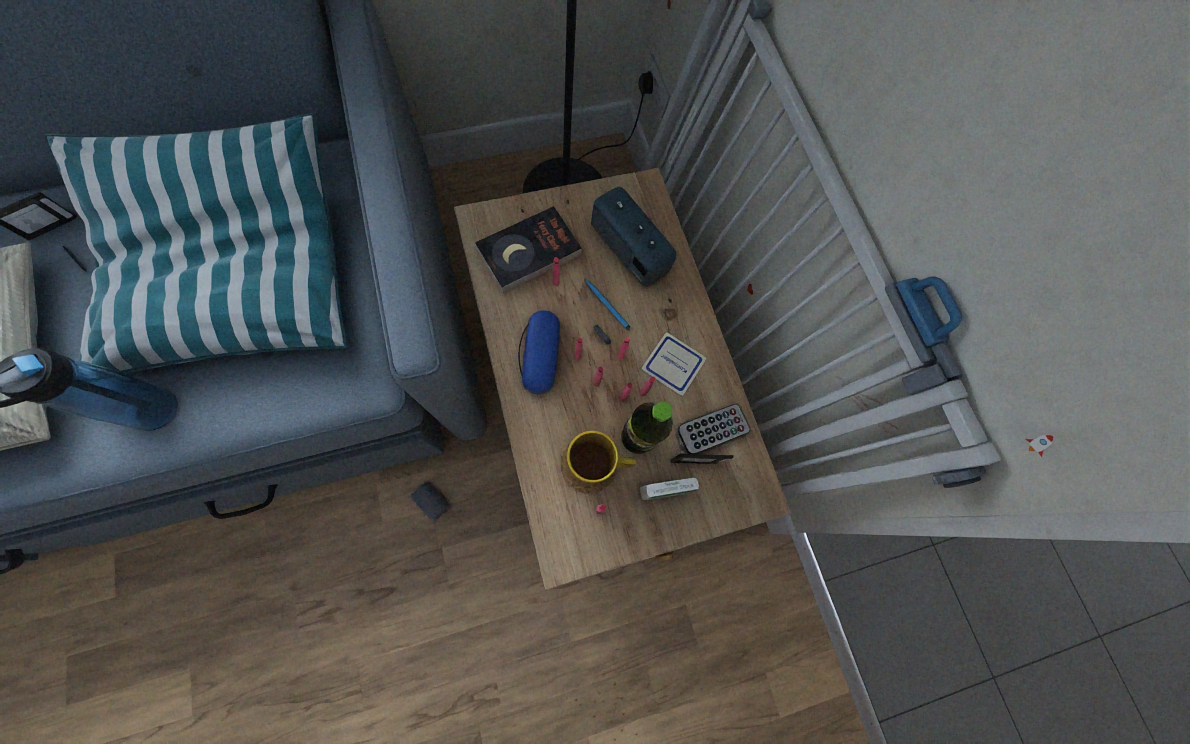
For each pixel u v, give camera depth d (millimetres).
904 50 599
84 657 1103
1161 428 446
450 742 1101
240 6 815
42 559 1155
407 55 1203
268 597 1162
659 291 966
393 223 803
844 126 720
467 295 1426
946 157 581
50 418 830
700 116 1008
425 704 1120
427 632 1163
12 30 762
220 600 1154
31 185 985
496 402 1338
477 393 1158
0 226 926
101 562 1161
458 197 1521
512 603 1193
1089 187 454
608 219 919
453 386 837
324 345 848
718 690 1167
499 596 1196
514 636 1173
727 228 1008
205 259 845
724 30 902
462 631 1168
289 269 843
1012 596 1277
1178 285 411
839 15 680
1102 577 1307
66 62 818
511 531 1242
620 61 1388
